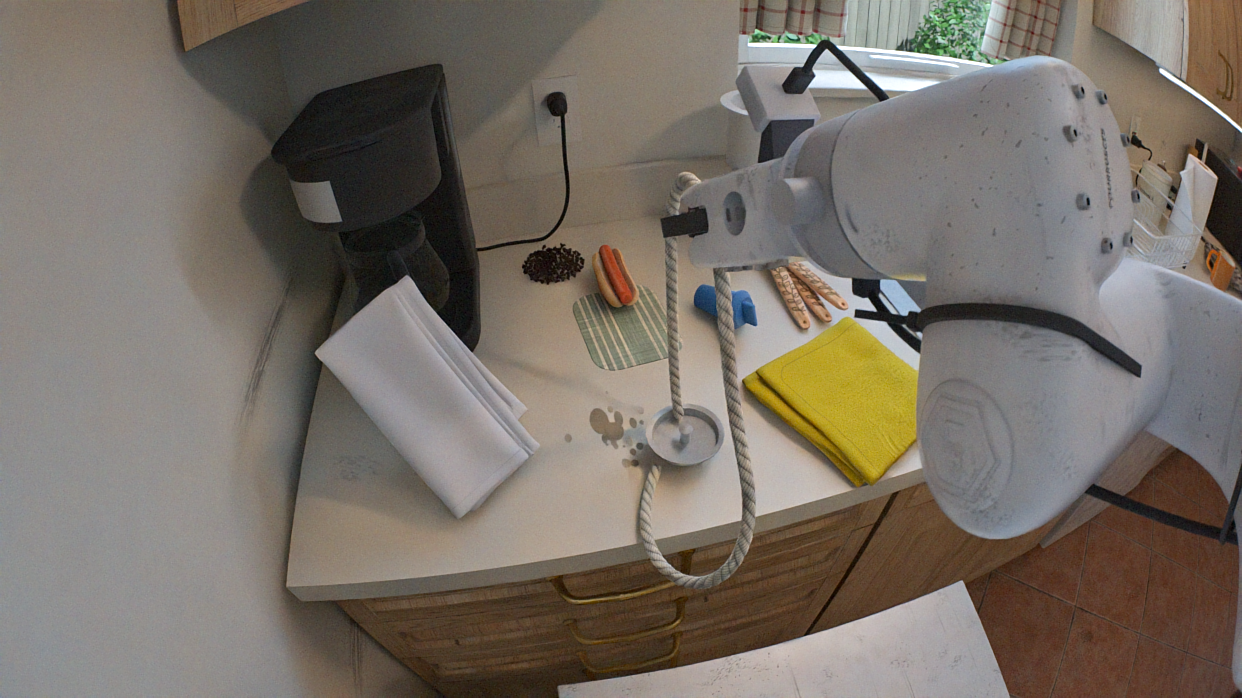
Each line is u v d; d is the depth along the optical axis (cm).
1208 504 127.0
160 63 36.0
